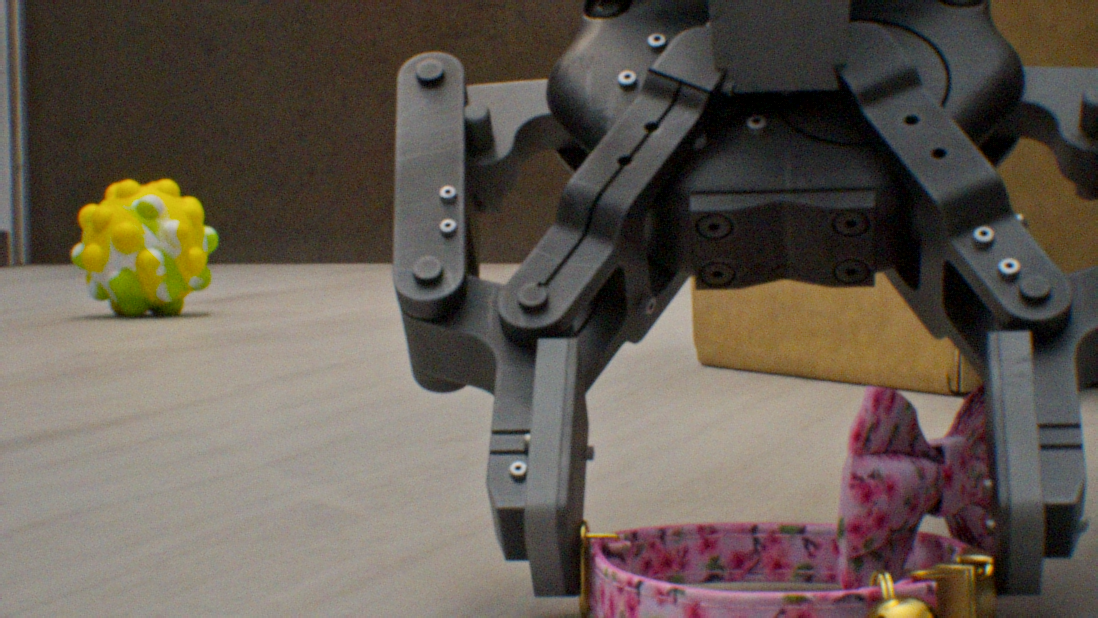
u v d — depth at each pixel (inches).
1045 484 15.86
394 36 71.85
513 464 16.29
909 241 17.75
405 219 17.57
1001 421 16.01
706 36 18.04
